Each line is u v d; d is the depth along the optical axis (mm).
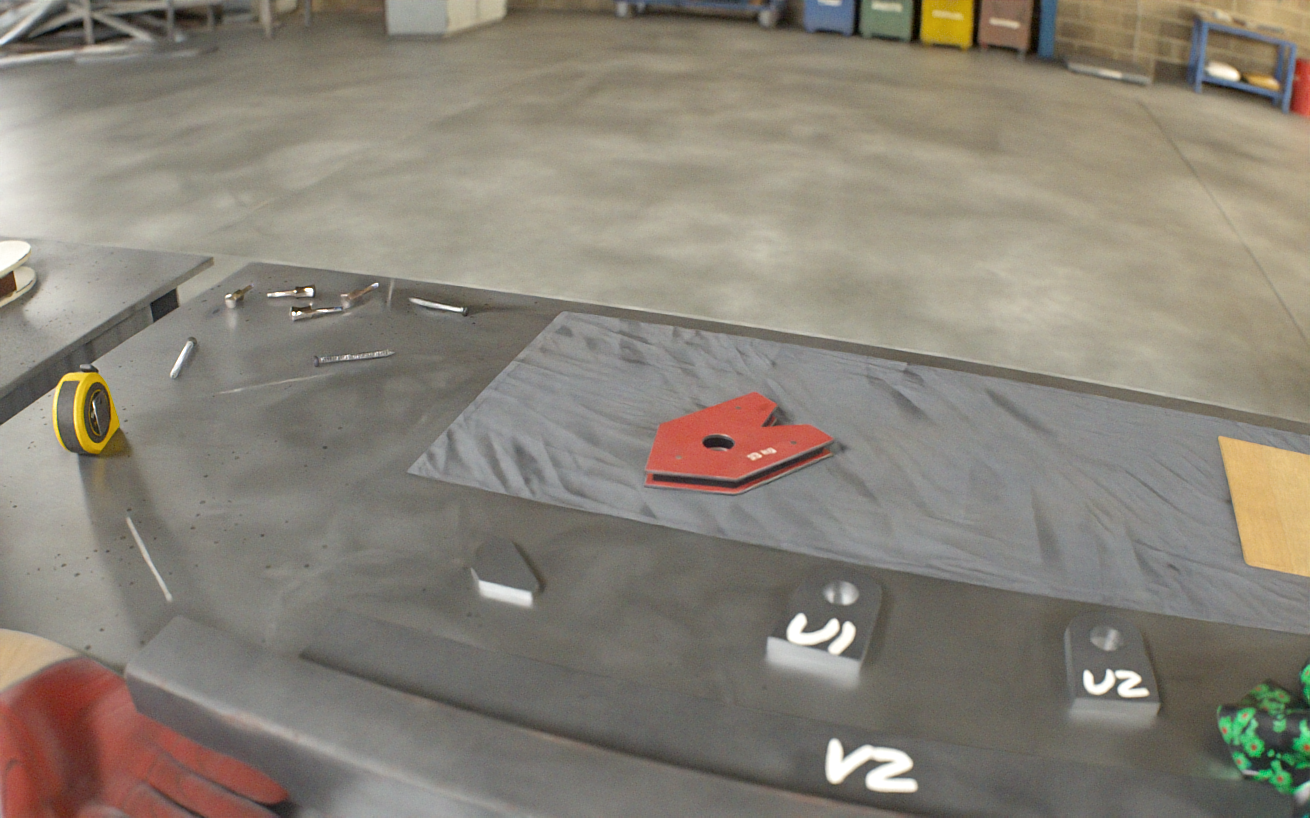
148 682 513
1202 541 732
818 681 616
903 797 519
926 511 776
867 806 514
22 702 490
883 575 709
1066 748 555
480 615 668
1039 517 767
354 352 1012
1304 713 483
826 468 831
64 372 1081
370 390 942
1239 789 497
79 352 1101
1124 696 576
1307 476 807
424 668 607
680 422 860
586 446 857
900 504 785
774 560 725
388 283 1172
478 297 1135
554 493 795
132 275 1215
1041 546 734
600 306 1114
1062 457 846
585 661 632
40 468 808
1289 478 804
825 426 890
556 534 750
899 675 619
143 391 937
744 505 784
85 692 537
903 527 758
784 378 969
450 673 604
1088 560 716
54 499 767
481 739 492
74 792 480
